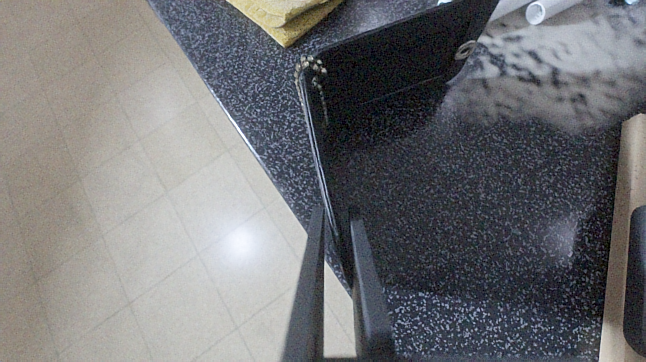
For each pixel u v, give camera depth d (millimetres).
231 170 1079
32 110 1294
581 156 165
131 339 936
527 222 158
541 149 169
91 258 1040
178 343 914
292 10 194
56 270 1042
